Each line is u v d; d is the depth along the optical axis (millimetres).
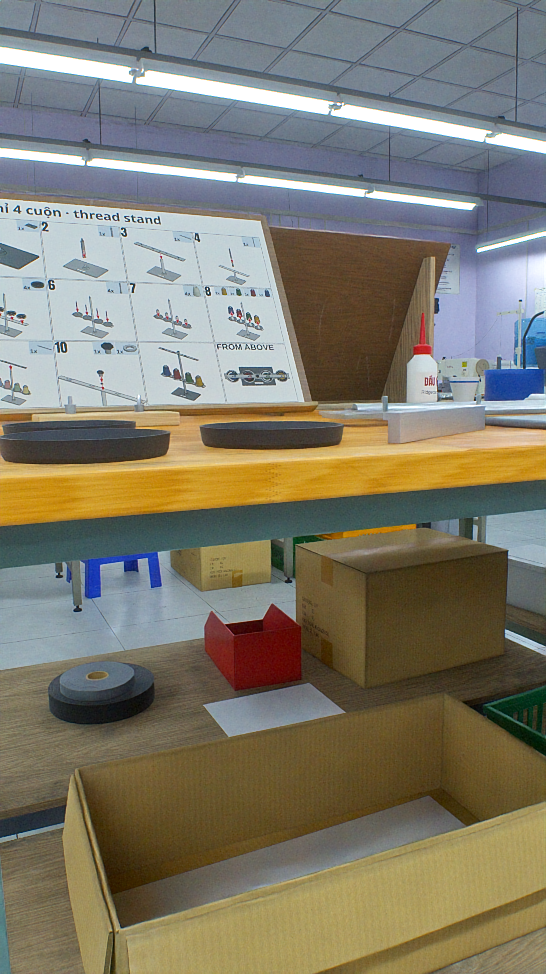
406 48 5147
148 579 3063
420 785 1052
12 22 4680
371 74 5592
